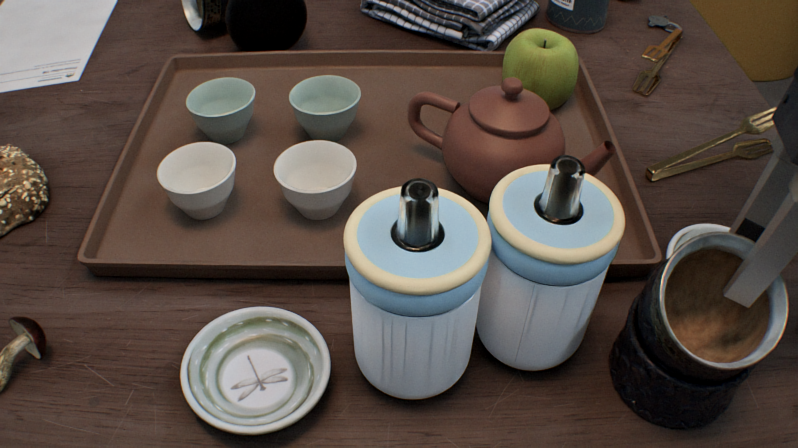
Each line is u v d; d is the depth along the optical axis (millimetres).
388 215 365
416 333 356
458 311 354
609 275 489
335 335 454
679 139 625
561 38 624
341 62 694
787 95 340
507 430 402
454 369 397
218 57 685
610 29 789
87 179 570
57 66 719
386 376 393
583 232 357
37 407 400
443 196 376
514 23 746
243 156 588
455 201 373
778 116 346
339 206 525
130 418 400
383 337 366
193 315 463
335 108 619
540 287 365
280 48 706
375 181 565
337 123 575
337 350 445
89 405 405
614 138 586
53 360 428
